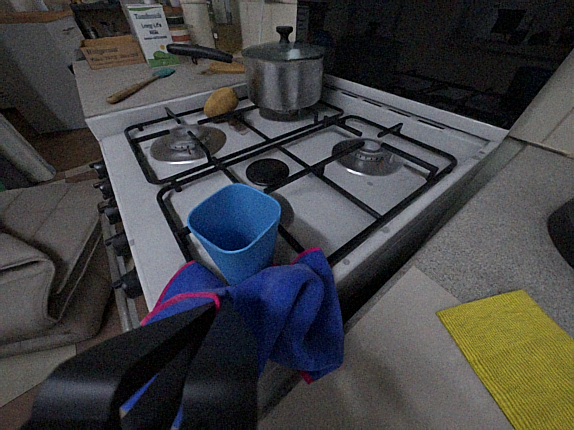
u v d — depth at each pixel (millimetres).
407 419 132
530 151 344
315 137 458
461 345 156
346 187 343
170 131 442
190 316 100
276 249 263
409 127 441
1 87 1972
